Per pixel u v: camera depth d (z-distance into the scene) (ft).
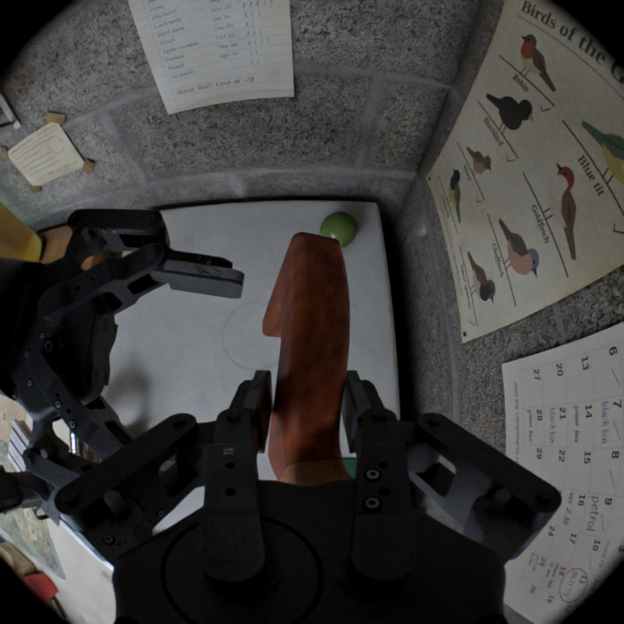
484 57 0.652
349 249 1.680
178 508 1.182
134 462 0.200
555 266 0.608
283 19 0.701
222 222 1.727
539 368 0.675
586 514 0.325
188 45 0.753
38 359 0.257
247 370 1.445
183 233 1.700
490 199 0.906
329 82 1.061
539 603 0.276
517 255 0.790
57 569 2.296
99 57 0.630
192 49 0.780
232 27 0.709
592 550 0.230
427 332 1.654
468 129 0.950
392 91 1.084
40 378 0.252
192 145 1.392
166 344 1.472
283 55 0.892
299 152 1.532
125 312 1.523
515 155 0.698
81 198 1.598
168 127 1.225
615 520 0.212
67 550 2.659
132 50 0.680
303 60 0.931
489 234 0.948
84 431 0.267
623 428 0.307
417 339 1.817
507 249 0.844
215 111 1.185
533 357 0.708
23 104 0.598
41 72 0.491
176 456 0.266
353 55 0.897
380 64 0.932
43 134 0.894
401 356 2.118
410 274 1.941
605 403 0.389
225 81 0.999
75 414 0.266
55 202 1.535
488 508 0.167
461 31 0.651
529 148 0.617
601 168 0.351
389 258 2.428
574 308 0.544
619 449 0.301
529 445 0.664
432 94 1.060
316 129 1.362
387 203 1.993
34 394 0.261
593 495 0.331
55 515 0.910
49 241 1.666
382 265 1.652
